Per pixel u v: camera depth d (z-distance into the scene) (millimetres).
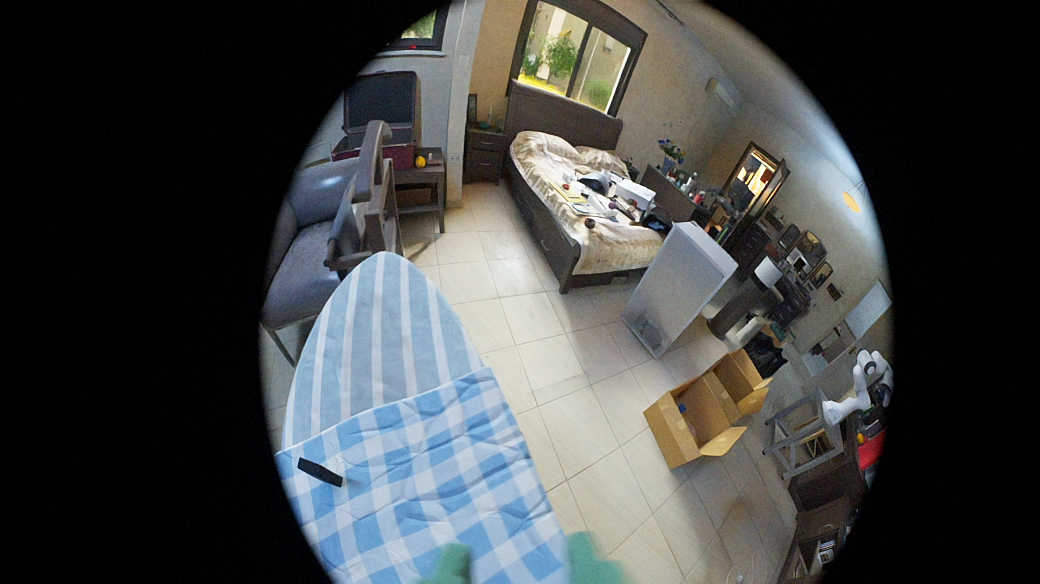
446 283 1543
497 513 260
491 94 2079
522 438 329
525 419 1245
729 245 4070
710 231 3892
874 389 1791
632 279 2487
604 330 1869
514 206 2470
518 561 237
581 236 1586
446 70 1259
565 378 1486
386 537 193
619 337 1889
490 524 250
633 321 1924
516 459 304
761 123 3219
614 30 1945
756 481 1577
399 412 275
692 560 1091
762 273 1974
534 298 1778
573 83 2401
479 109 2146
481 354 1357
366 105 1064
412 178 1368
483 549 231
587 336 1762
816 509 1339
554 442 1233
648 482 1290
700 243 1382
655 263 1605
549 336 1627
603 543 1025
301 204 700
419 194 1603
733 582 1058
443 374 330
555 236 1874
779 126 2945
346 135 1133
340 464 206
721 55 2268
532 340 1554
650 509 1202
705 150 4153
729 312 2352
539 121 2449
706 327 2559
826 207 2694
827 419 1307
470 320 1456
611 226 1777
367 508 199
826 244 2862
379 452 238
